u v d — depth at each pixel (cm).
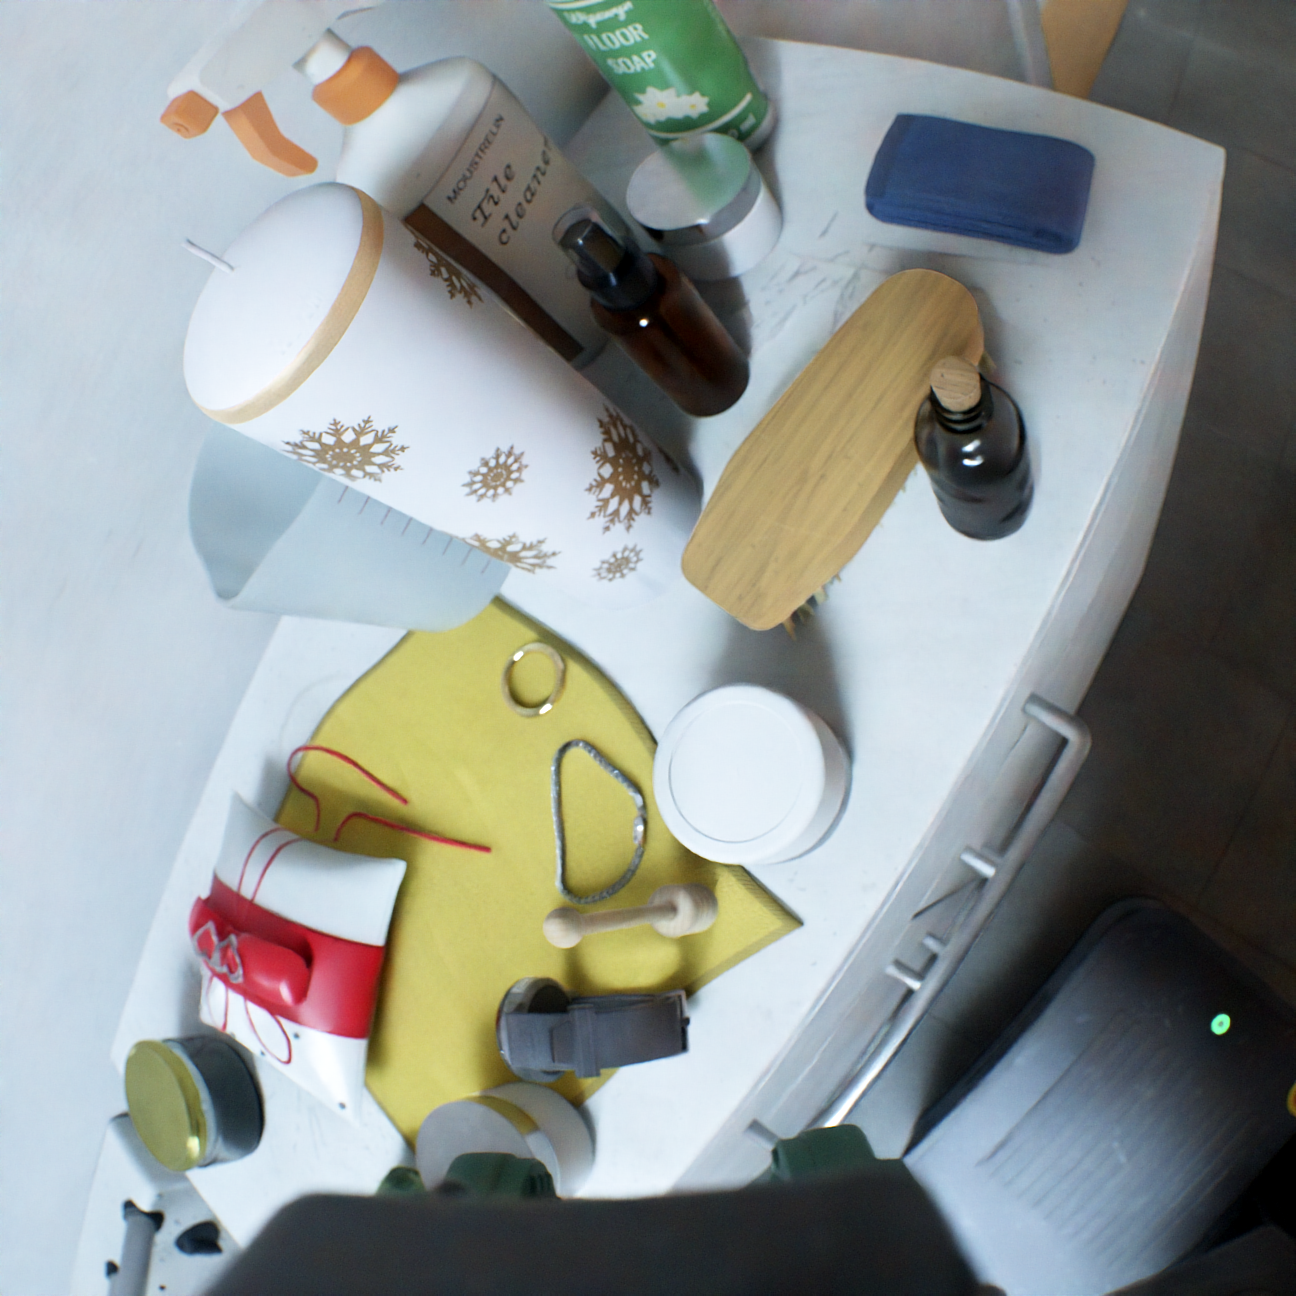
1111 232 31.5
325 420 21.3
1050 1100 73.0
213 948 37.3
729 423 38.4
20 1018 45.7
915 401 30.0
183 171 32.9
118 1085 56.2
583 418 28.8
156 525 42.0
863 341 31.4
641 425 40.5
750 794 29.5
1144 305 30.4
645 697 37.5
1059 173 30.3
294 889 38.2
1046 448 31.6
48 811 43.1
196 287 37.1
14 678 38.2
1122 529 44.4
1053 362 32.0
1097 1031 72.8
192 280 36.7
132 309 34.9
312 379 19.9
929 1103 100.5
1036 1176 71.3
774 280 38.9
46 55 23.7
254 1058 44.2
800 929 32.4
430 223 30.7
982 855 50.9
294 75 34.2
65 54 24.4
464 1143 31.2
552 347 39.9
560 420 27.6
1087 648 61.2
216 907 39.6
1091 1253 65.6
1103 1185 67.5
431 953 39.7
